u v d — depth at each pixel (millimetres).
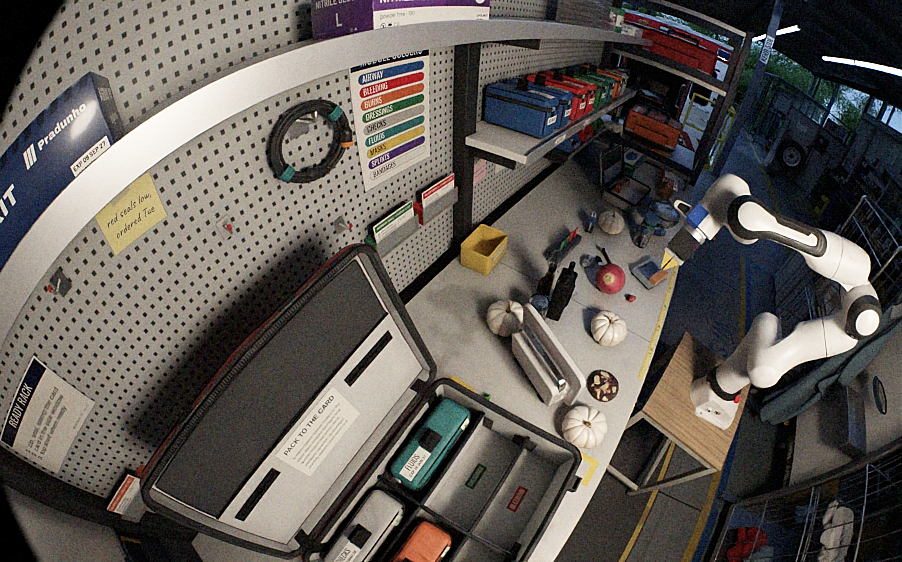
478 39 331
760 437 1548
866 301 373
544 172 1684
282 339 365
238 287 458
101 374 225
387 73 495
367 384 523
